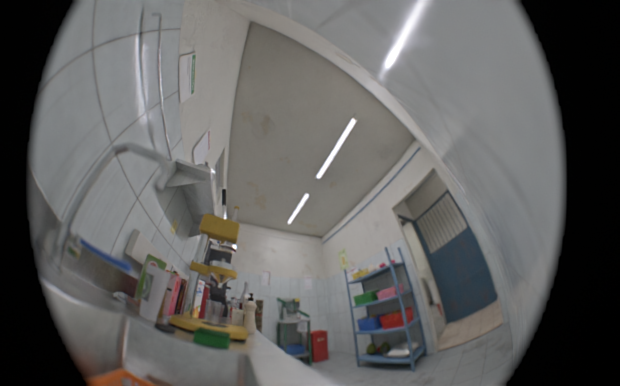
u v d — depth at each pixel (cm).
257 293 247.9
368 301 169.1
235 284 239.8
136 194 34.8
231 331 33.5
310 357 170.1
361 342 175.1
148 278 24.8
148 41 20.4
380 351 119.5
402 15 7.7
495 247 28.2
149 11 14.4
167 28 25.1
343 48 39.0
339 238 330.5
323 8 17.6
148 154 22.5
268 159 213.3
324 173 237.1
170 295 38.7
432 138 50.4
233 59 100.6
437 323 139.4
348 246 293.4
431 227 211.1
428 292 312.3
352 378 99.8
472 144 14.1
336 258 320.1
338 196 280.5
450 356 44.2
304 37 68.4
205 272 45.4
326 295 302.9
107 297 11.5
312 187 259.2
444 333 93.1
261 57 123.5
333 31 27.8
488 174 12.7
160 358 12.5
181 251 84.7
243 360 21.8
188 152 76.4
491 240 34.2
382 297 151.7
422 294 122.3
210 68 70.0
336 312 259.9
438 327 122.8
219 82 91.7
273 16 46.1
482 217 37.6
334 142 197.4
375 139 193.8
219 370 18.2
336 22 21.0
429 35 7.0
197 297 52.0
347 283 211.7
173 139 55.4
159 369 10.5
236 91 144.6
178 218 76.1
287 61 128.2
